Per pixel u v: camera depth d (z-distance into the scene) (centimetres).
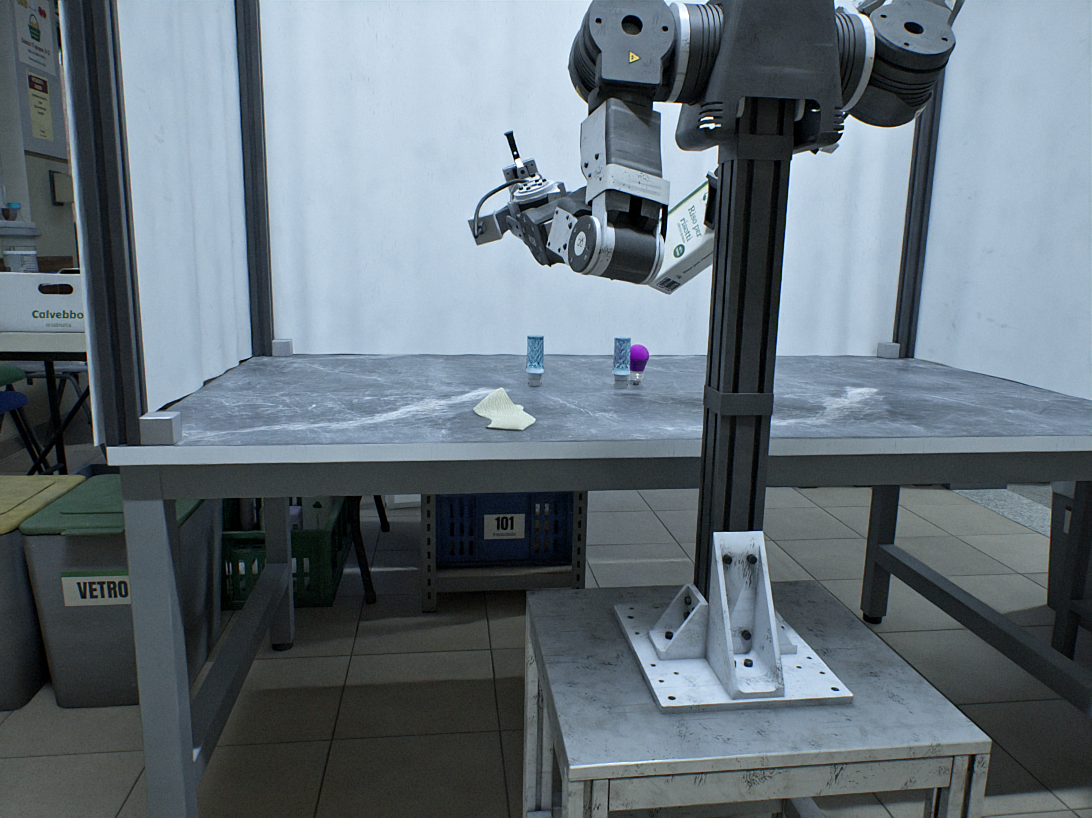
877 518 207.1
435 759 152.3
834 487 334.9
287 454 102.5
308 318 183.4
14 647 162.3
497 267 187.7
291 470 104.0
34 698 169.6
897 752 81.6
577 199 90.4
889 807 141.8
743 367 89.6
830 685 90.6
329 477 104.9
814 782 81.2
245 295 174.2
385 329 186.3
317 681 178.5
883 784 82.3
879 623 212.2
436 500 212.4
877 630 208.4
